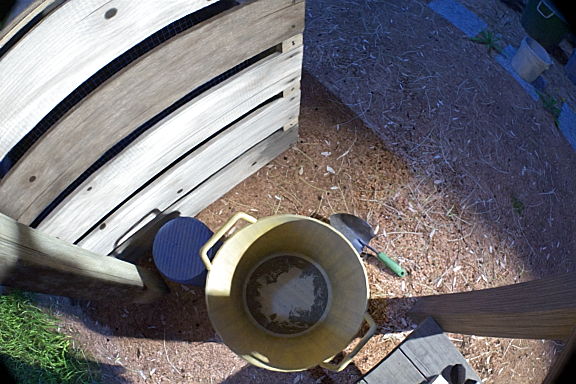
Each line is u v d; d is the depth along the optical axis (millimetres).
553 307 285
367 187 1084
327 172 1104
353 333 651
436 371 671
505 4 1733
